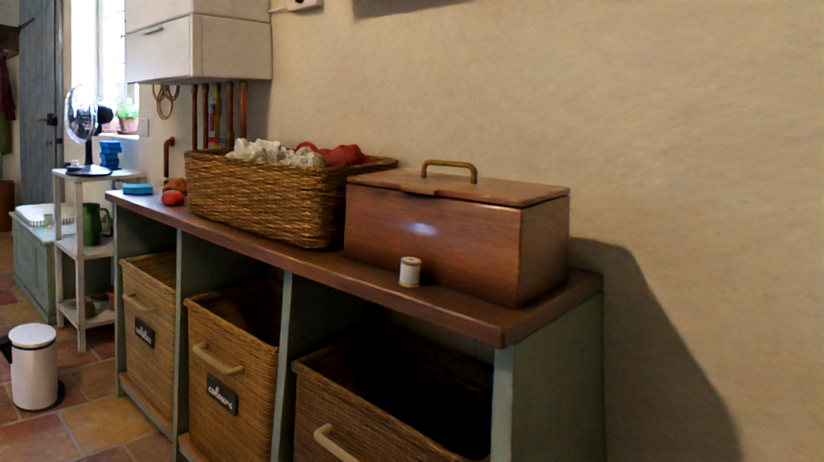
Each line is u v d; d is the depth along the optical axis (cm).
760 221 55.7
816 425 54.2
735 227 57.1
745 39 56.2
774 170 54.9
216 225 110.0
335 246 86.6
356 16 109.8
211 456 112.6
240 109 141.1
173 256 167.3
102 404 157.5
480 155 83.5
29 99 366.7
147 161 208.0
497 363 53.5
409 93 97.7
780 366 55.5
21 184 400.3
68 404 157.4
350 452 74.0
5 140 435.6
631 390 65.2
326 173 83.8
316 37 121.9
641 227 63.5
